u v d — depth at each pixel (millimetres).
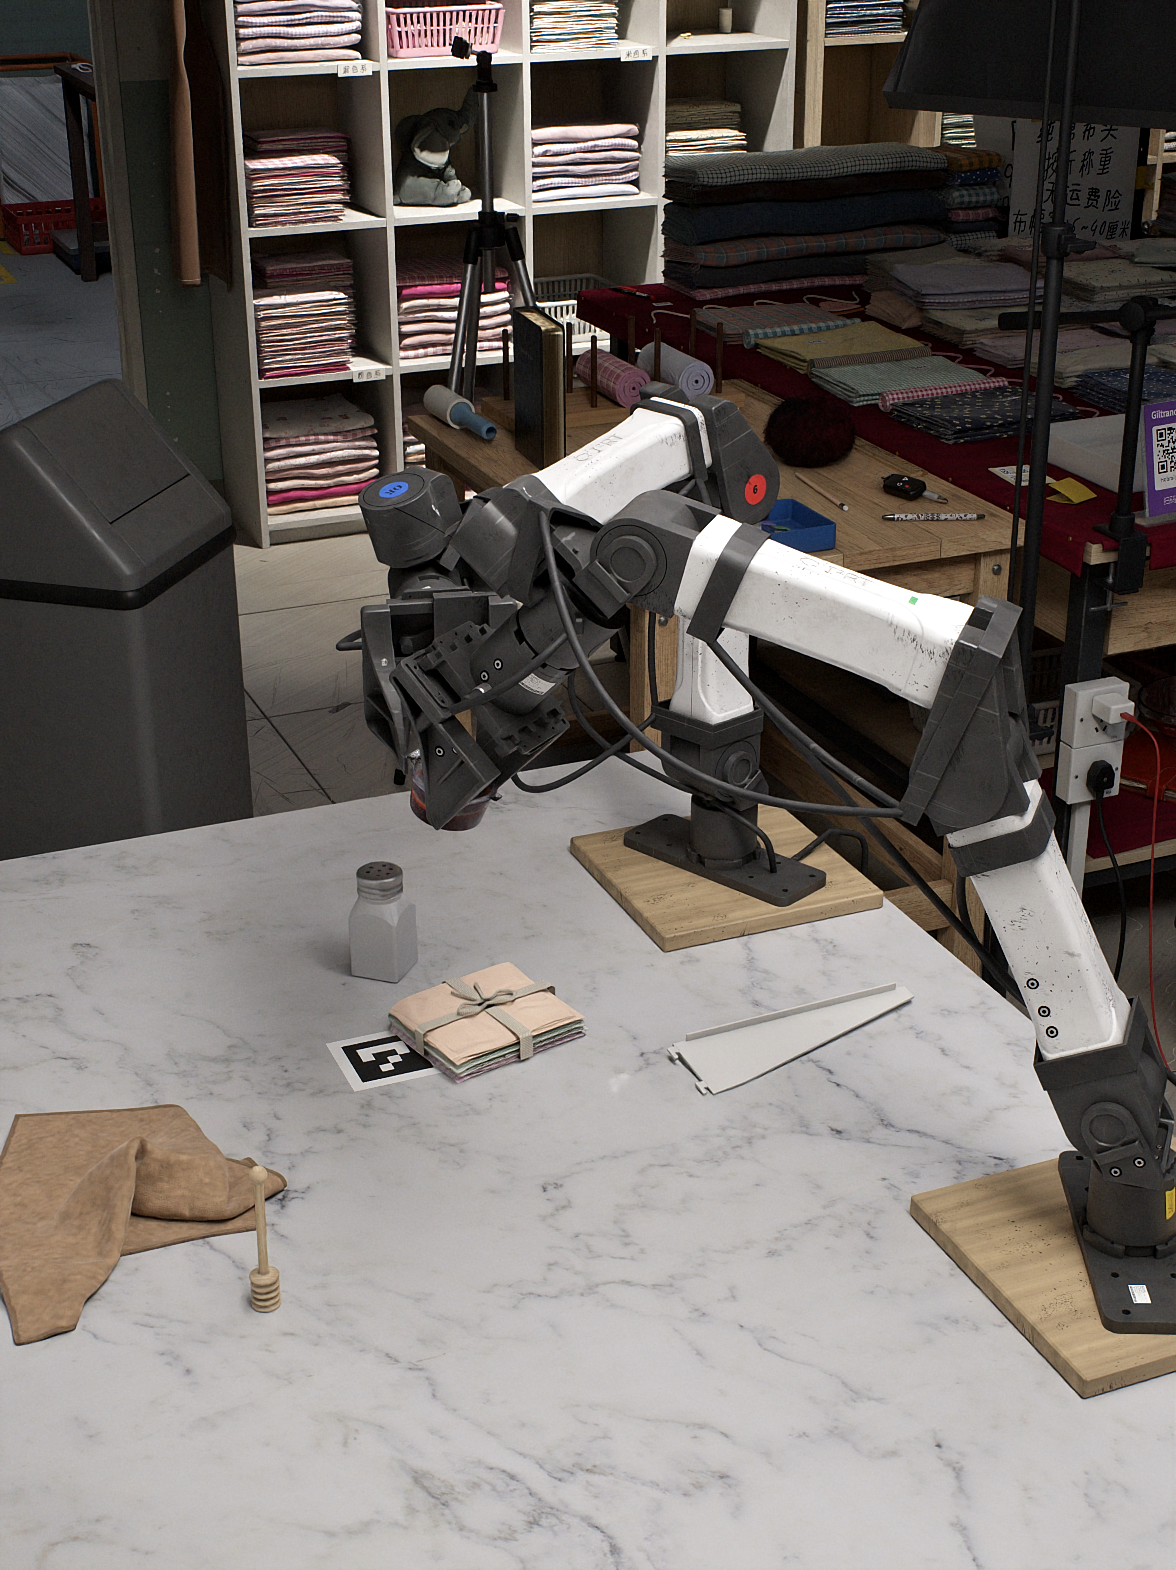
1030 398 3542
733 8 5674
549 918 2046
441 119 5296
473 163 5592
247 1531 1334
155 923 2041
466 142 5565
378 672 1639
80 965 1969
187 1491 1365
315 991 1925
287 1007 1900
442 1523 1339
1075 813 3210
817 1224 1612
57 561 3241
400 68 5090
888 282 4356
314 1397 1443
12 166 8922
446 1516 1344
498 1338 1497
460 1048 1793
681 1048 1819
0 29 9074
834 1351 1483
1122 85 2392
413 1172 1675
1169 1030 3312
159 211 5345
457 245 5657
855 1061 1816
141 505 3324
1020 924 1466
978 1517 1341
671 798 2285
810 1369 1466
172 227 5255
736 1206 1633
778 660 4091
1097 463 3200
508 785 2316
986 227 4545
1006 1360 1474
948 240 4543
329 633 4865
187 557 3370
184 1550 1320
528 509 1459
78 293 8075
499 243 3939
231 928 2031
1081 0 2293
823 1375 1461
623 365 3543
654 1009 1894
